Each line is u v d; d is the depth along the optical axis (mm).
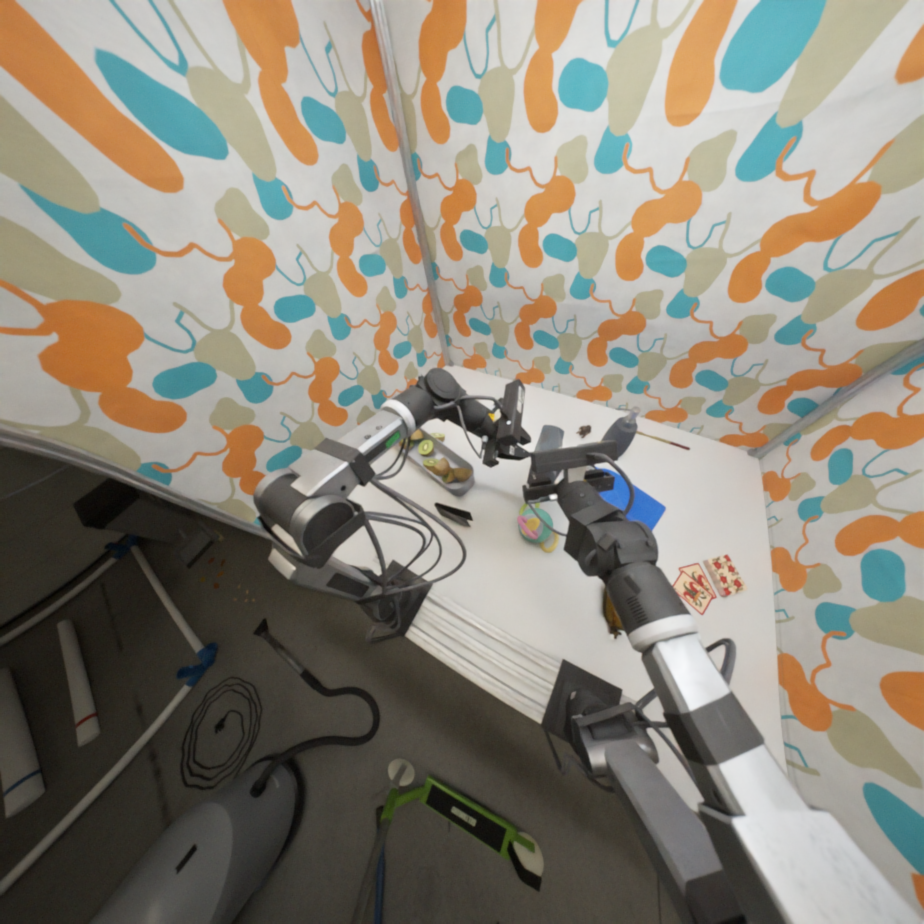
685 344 595
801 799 103
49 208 218
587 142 398
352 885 716
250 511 533
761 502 626
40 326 230
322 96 356
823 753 321
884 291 359
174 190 271
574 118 380
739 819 100
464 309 827
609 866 707
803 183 323
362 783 866
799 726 355
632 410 601
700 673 150
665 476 697
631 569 209
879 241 330
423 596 543
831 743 318
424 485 737
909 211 306
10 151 205
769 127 303
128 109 234
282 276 429
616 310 615
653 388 731
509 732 953
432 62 391
